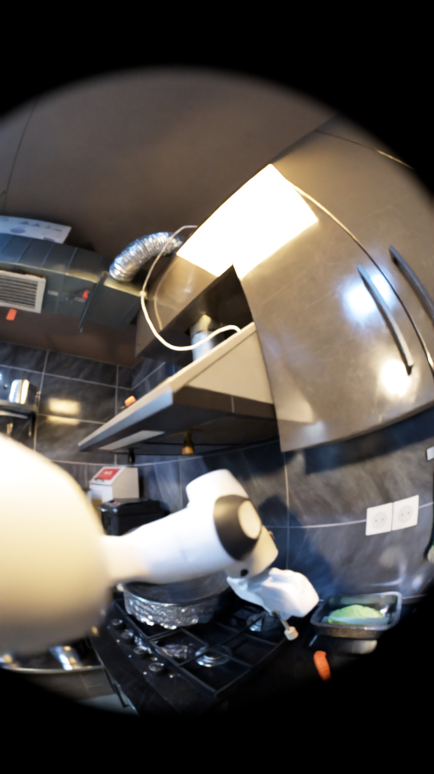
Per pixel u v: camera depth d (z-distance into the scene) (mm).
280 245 381
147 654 234
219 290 635
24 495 54
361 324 237
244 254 479
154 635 319
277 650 185
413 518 207
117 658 210
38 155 459
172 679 142
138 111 357
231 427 426
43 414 1340
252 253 455
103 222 1063
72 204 877
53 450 1303
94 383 1646
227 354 343
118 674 146
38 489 62
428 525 155
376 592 187
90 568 56
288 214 353
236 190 523
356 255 228
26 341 1345
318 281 306
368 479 382
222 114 373
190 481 1024
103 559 69
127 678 137
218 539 178
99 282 831
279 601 172
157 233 816
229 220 543
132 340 1508
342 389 264
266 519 637
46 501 61
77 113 285
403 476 286
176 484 1113
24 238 670
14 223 661
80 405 1525
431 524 148
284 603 162
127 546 208
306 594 150
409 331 161
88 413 1542
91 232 1119
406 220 109
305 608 134
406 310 163
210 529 188
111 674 142
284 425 347
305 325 332
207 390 289
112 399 1692
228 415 314
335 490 463
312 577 402
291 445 327
